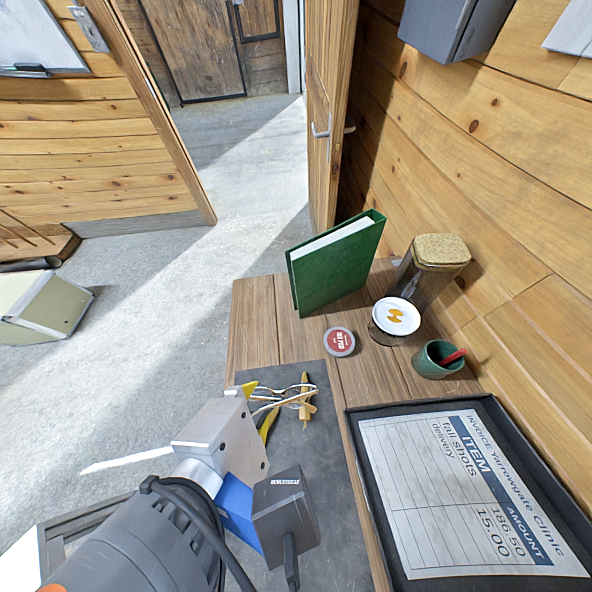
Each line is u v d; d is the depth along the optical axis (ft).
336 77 2.446
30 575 1.807
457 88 1.828
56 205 6.791
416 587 1.416
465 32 1.509
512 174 1.478
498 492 1.579
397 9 2.548
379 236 1.941
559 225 1.295
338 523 1.557
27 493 3.992
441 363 1.861
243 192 8.654
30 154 5.825
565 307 1.321
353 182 4.272
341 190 5.168
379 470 1.654
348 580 1.449
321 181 4.208
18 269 6.740
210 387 4.494
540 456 1.641
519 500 1.561
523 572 1.431
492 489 1.586
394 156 2.735
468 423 1.770
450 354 1.861
